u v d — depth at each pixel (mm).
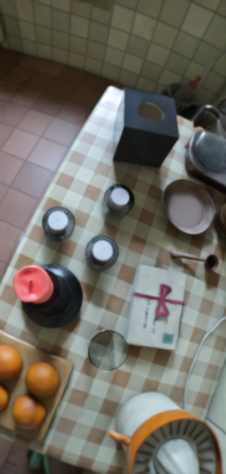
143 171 603
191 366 481
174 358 487
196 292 536
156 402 394
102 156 597
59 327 473
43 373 405
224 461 360
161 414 329
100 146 605
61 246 520
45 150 1435
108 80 1699
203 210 595
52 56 1645
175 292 502
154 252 548
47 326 455
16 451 952
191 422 315
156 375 472
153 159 577
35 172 1385
